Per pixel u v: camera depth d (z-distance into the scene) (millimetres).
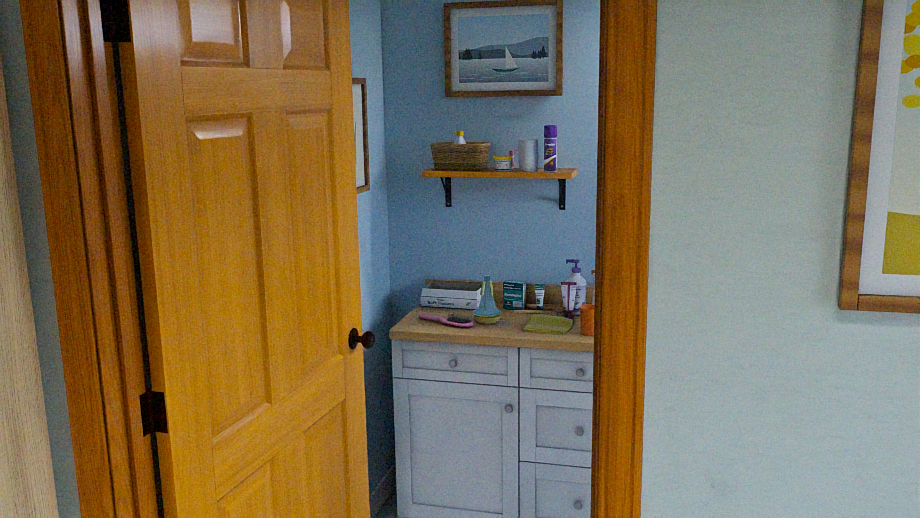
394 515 3218
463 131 3114
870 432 1191
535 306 3068
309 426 2226
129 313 1571
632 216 1198
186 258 1684
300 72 2085
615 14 1153
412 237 3253
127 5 1493
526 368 2761
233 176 1834
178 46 1627
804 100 1124
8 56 1433
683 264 1210
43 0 1375
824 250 1156
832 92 1113
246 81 1858
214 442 1817
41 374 1556
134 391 1595
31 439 1501
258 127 1914
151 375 1647
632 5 1138
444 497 2948
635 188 1189
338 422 2405
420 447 2932
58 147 1425
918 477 1186
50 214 1458
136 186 1567
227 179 1813
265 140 1946
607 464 1289
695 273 1208
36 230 1492
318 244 2230
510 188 3112
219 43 1761
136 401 1602
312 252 2200
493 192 3132
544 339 2710
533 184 3087
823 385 1194
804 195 1148
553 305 3077
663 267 1218
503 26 2979
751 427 1233
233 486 1890
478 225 3174
